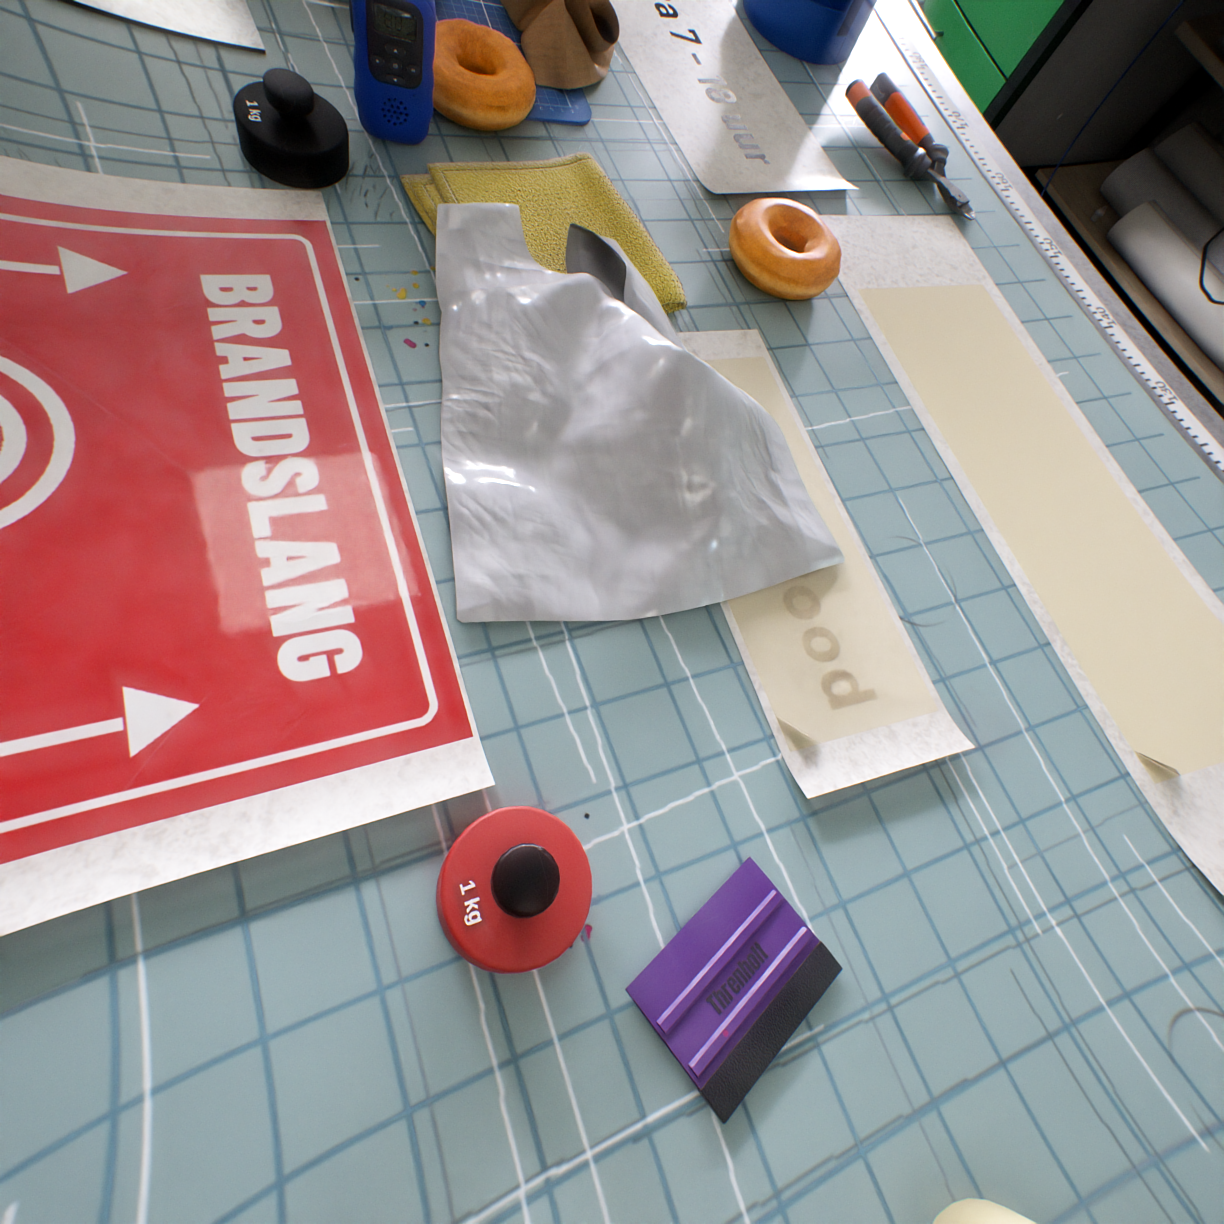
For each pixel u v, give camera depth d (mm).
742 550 505
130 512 419
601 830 413
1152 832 515
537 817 379
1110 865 495
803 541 527
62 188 502
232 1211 310
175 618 401
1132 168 2389
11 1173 304
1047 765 517
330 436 476
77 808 352
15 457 416
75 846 345
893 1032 409
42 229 484
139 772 364
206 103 572
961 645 544
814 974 405
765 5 837
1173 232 2247
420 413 504
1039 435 676
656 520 501
